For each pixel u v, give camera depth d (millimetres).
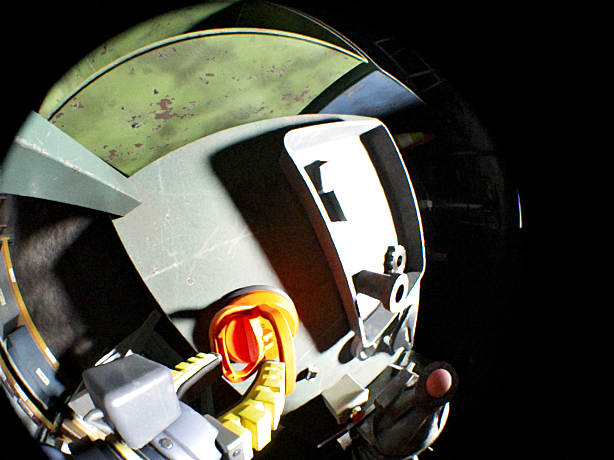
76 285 518
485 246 1978
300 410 303
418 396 127
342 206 195
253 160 173
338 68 122
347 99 264
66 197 51
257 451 1211
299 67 131
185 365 104
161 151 277
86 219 484
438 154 1264
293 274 217
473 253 2637
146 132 185
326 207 208
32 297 380
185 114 196
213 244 183
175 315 187
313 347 258
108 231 536
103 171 73
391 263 255
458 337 1521
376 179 225
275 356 203
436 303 1791
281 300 193
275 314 137
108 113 87
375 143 202
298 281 222
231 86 164
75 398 201
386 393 247
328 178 182
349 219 202
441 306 2045
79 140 86
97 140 117
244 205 183
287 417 298
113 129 124
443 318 2480
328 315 251
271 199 189
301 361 258
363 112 361
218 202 175
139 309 643
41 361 300
